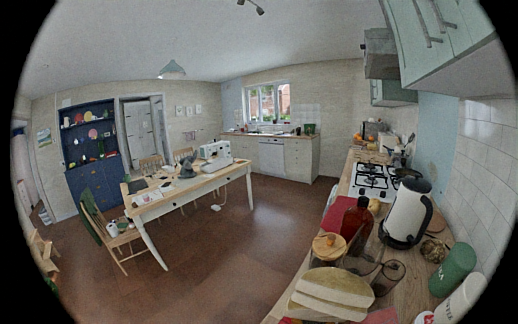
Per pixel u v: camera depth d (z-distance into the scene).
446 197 0.351
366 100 2.333
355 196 0.682
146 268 0.910
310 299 0.165
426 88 0.333
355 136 2.147
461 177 0.262
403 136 1.153
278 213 1.996
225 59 2.392
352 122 2.582
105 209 1.603
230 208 2.147
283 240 1.494
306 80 2.880
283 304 0.242
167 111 3.026
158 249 1.210
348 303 0.138
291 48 2.078
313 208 2.038
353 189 0.753
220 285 0.932
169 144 3.156
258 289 0.915
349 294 0.142
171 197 1.068
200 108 3.769
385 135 1.358
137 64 1.619
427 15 0.108
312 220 1.784
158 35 1.120
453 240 0.200
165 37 1.216
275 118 3.566
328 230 0.473
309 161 2.670
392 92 0.869
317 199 2.257
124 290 0.547
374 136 1.924
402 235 0.315
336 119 2.744
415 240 0.249
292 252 1.313
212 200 2.362
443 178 0.410
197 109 3.695
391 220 0.368
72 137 1.184
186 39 1.418
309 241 1.437
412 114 0.908
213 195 2.526
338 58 2.370
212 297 0.801
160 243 1.307
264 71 3.354
